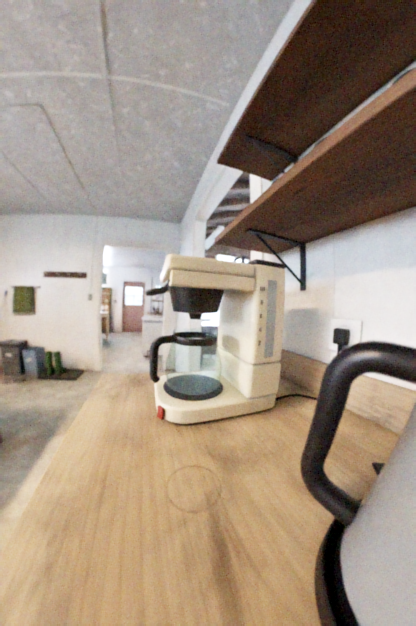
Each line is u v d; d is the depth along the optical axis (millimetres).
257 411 363
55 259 2398
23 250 2212
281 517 135
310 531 115
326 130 361
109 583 69
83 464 188
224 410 326
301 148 448
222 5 344
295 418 328
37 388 1797
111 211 2472
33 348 2293
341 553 73
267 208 335
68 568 71
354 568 55
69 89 682
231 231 469
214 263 306
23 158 1149
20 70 463
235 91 807
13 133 863
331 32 137
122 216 2664
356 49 150
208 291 343
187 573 86
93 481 166
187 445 257
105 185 1824
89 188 1840
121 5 313
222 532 124
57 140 1067
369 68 175
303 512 137
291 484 177
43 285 2360
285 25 375
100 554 90
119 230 2688
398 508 54
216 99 871
